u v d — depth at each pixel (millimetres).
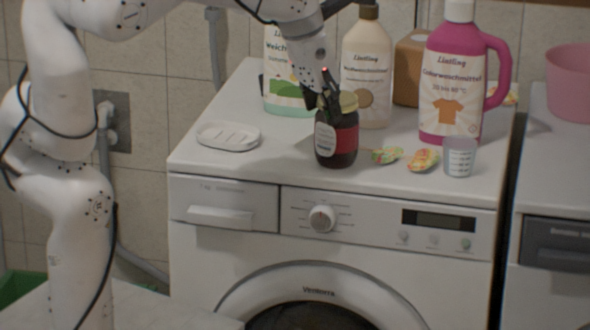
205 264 2277
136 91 2871
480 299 2170
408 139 2290
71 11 1657
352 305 2184
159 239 3032
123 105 2892
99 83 2885
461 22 2168
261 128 2327
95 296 1827
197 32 2769
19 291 3030
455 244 2131
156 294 2060
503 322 2179
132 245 3059
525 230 2088
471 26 2176
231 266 2265
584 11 2541
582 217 2053
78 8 1643
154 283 3092
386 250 2173
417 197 2110
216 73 2735
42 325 1971
